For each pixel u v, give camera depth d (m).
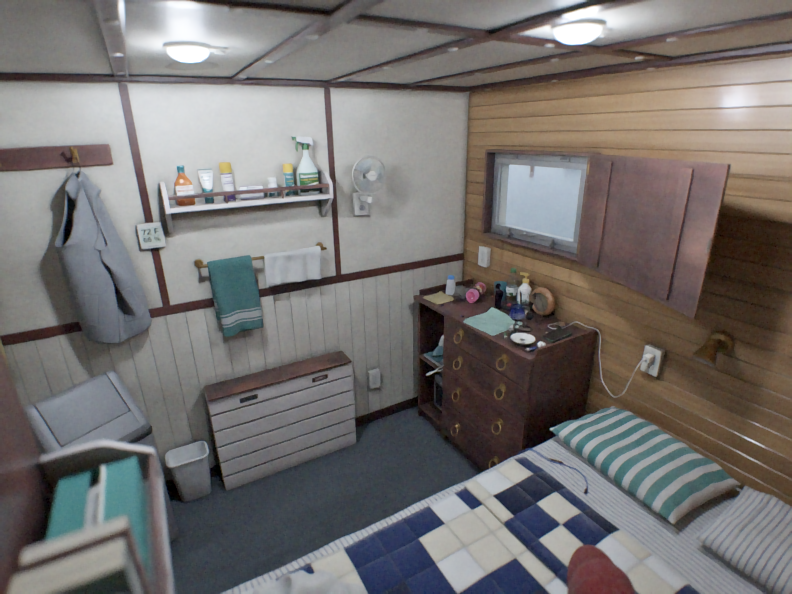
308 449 2.469
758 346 1.467
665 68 1.557
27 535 0.611
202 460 2.170
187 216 1.951
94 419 1.663
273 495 2.255
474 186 2.598
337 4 0.852
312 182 2.092
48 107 1.599
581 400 2.133
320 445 2.503
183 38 1.095
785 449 1.444
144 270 1.926
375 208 2.407
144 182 1.825
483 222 2.490
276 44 1.206
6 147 1.572
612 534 1.337
